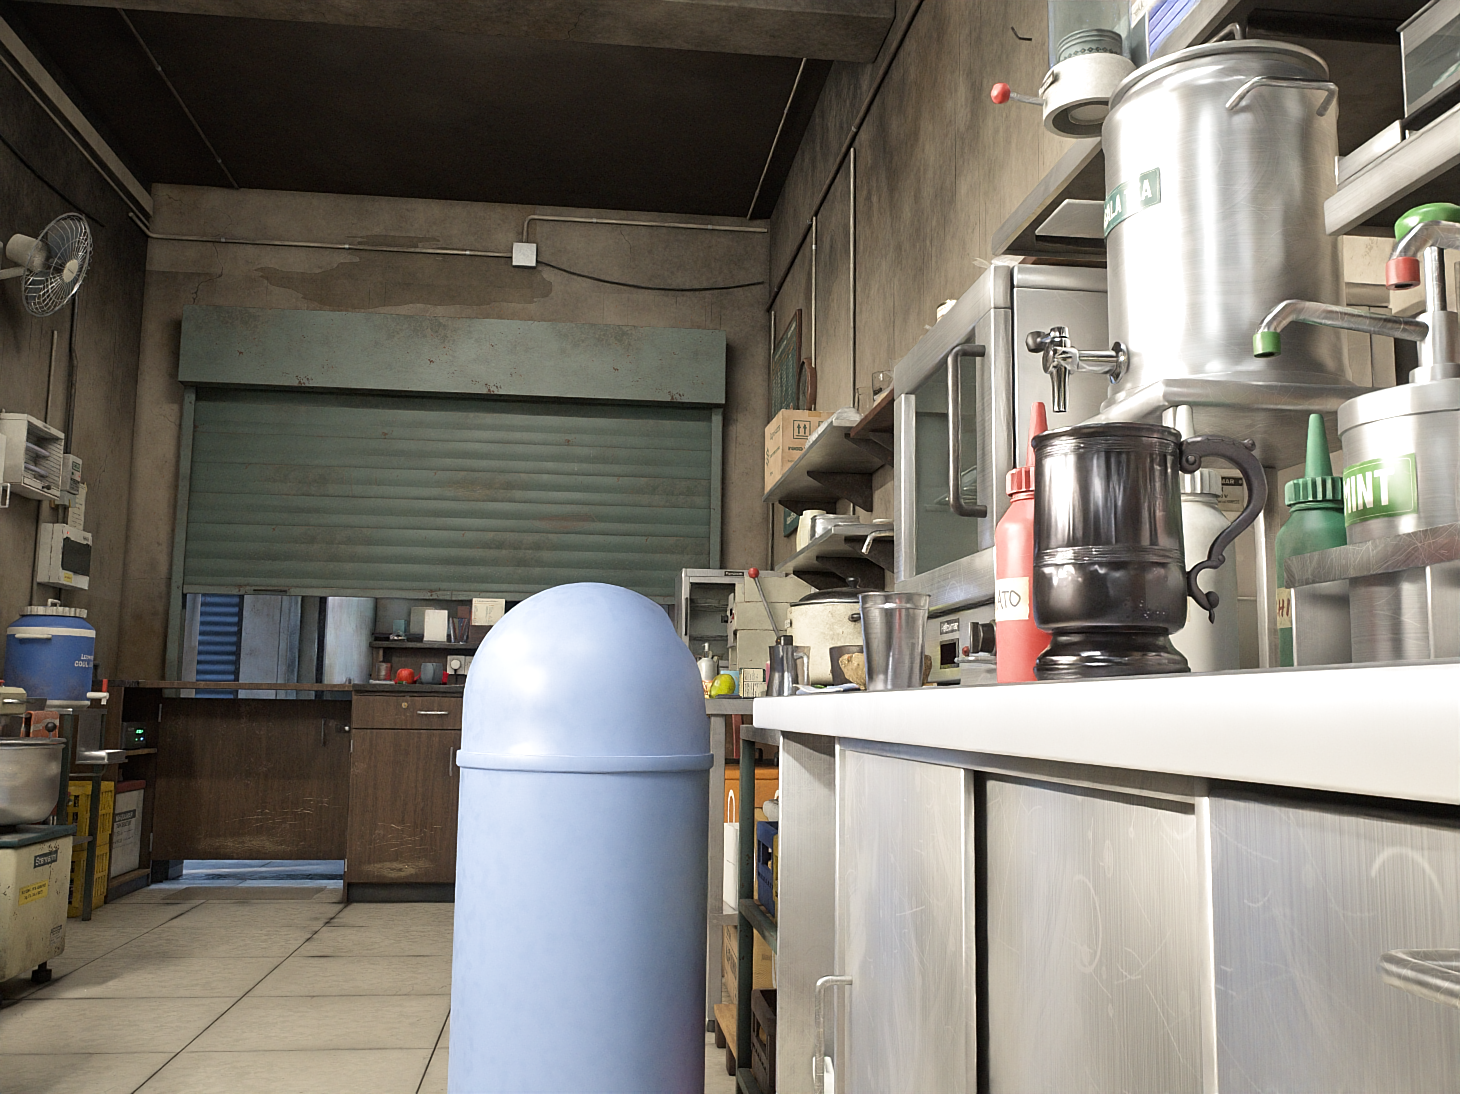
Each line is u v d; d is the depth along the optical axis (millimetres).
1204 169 1084
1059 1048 812
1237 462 755
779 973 1726
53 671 4745
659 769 2210
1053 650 741
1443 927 417
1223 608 878
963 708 825
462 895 2252
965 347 1417
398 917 5101
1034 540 764
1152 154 1115
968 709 815
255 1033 3281
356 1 4062
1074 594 725
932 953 1032
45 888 3748
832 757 1770
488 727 2235
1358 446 783
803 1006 1724
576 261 6669
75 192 5500
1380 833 450
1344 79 1372
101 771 5007
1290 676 452
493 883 2185
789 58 5138
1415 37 1033
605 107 5580
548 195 6549
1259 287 1060
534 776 2175
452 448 6429
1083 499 730
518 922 2152
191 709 5940
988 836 961
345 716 6016
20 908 3582
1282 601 924
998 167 3036
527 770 2175
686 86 5382
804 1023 1722
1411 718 384
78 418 5604
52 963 4115
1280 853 513
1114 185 1161
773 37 4243
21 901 3586
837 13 4094
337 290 6503
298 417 6367
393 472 6373
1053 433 747
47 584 5297
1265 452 1188
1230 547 889
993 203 3073
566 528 6429
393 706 5552
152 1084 2832
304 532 6268
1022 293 1406
